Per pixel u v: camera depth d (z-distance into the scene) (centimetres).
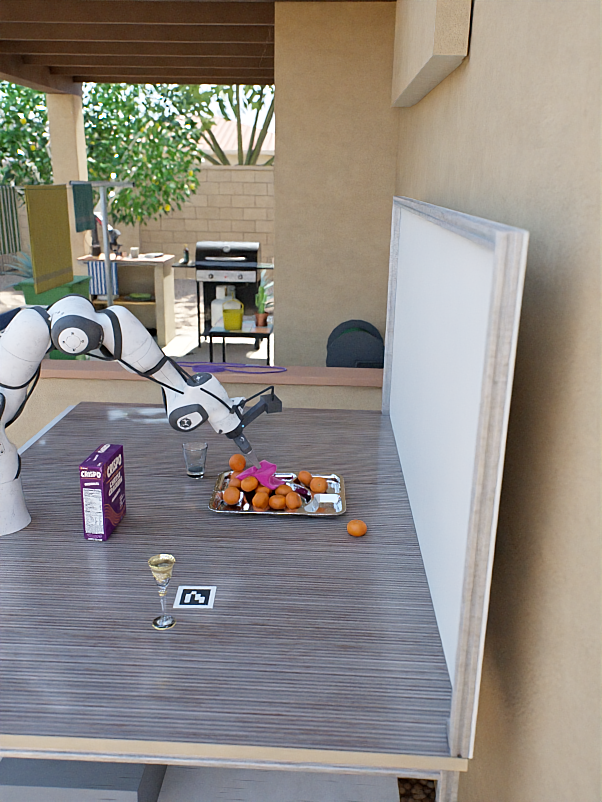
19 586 166.6
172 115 925.9
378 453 249.3
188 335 806.4
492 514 105.9
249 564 177.0
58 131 737.5
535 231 124.2
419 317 201.6
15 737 123.2
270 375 313.6
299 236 420.8
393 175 407.9
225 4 431.7
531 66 130.7
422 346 193.1
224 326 490.8
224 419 198.8
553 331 112.5
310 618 155.8
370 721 126.9
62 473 229.1
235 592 165.1
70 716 127.2
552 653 108.9
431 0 197.6
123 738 122.4
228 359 703.7
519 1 141.2
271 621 154.6
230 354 723.5
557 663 106.5
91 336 172.8
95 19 438.1
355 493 217.5
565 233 108.3
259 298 500.0
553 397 111.5
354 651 145.3
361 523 191.0
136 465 236.1
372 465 238.9
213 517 201.0
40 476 226.7
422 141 288.9
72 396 324.2
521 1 139.6
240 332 486.9
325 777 188.3
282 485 212.9
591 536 94.3
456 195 205.0
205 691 133.6
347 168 408.1
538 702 115.3
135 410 291.1
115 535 190.4
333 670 139.6
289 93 398.0
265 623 153.9
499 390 100.2
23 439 331.9
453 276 147.1
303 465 238.0
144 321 789.3
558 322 110.2
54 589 165.5
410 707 130.3
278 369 323.3
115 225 1212.3
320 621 154.8
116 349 179.3
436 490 161.2
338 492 213.5
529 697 120.3
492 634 147.0
